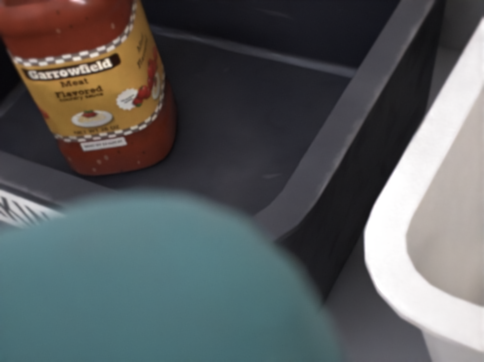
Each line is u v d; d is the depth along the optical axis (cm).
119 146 51.8
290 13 55.8
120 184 53.3
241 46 60.4
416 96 47.4
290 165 51.5
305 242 35.6
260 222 30.2
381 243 28.5
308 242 36.0
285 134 53.5
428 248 31.6
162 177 53.0
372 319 43.2
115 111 49.3
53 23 43.7
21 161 35.2
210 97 57.5
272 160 52.1
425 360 41.0
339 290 44.9
